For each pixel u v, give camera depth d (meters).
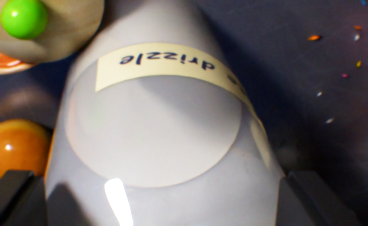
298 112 0.261
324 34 0.238
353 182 0.295
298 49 0.240
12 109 0.237
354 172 0.291
